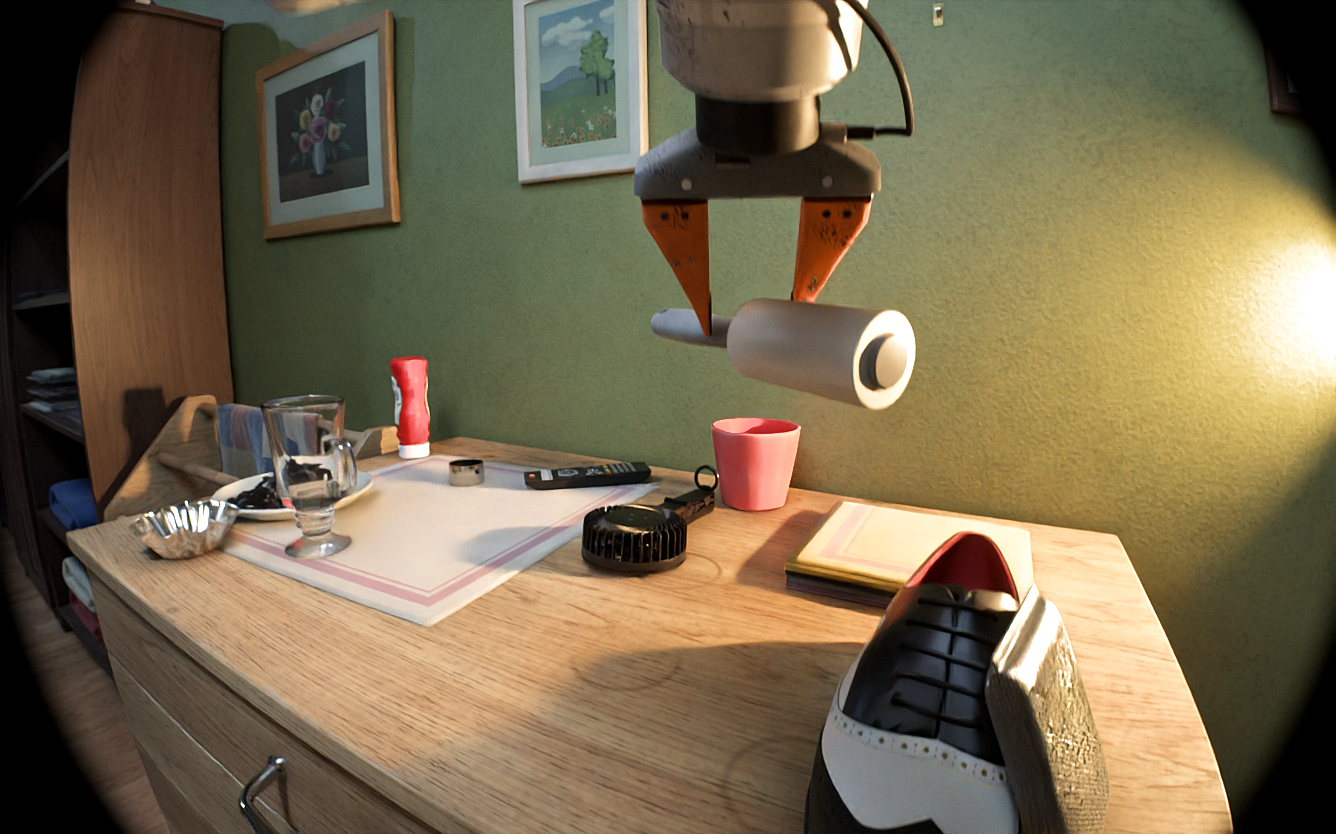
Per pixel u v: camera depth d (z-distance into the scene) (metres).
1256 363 0.554
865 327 0.298
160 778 0.587
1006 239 0.656
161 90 1.223
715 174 0.313
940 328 0.703
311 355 1.305
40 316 1.617
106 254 1.179
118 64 1.117
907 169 0.693
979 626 0.270
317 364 1.298
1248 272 0.546
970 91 0.647
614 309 0.912
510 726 0.335
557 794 0.286
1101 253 0.612
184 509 0.574
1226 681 0.600
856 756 0.254
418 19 1.017
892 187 0.704
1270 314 0.541
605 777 0.299
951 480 0.723
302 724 0.331
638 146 0.833
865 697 0.270
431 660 0.397
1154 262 0.589
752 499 0.698
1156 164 0.573
